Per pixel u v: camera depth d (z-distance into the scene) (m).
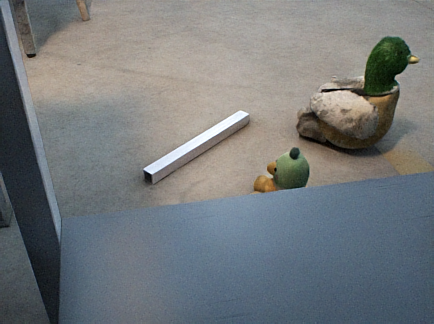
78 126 1.040
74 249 0.423
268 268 0.401
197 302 0.374
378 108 0.859
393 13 1.611
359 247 0.419
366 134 0.869
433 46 1.370
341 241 0.425
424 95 1.128
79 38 1.474
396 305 0.368
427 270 0.396
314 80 1.204
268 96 1.138
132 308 0.370
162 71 1.265
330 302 0.371
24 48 1.334
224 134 0.980
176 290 0.384
